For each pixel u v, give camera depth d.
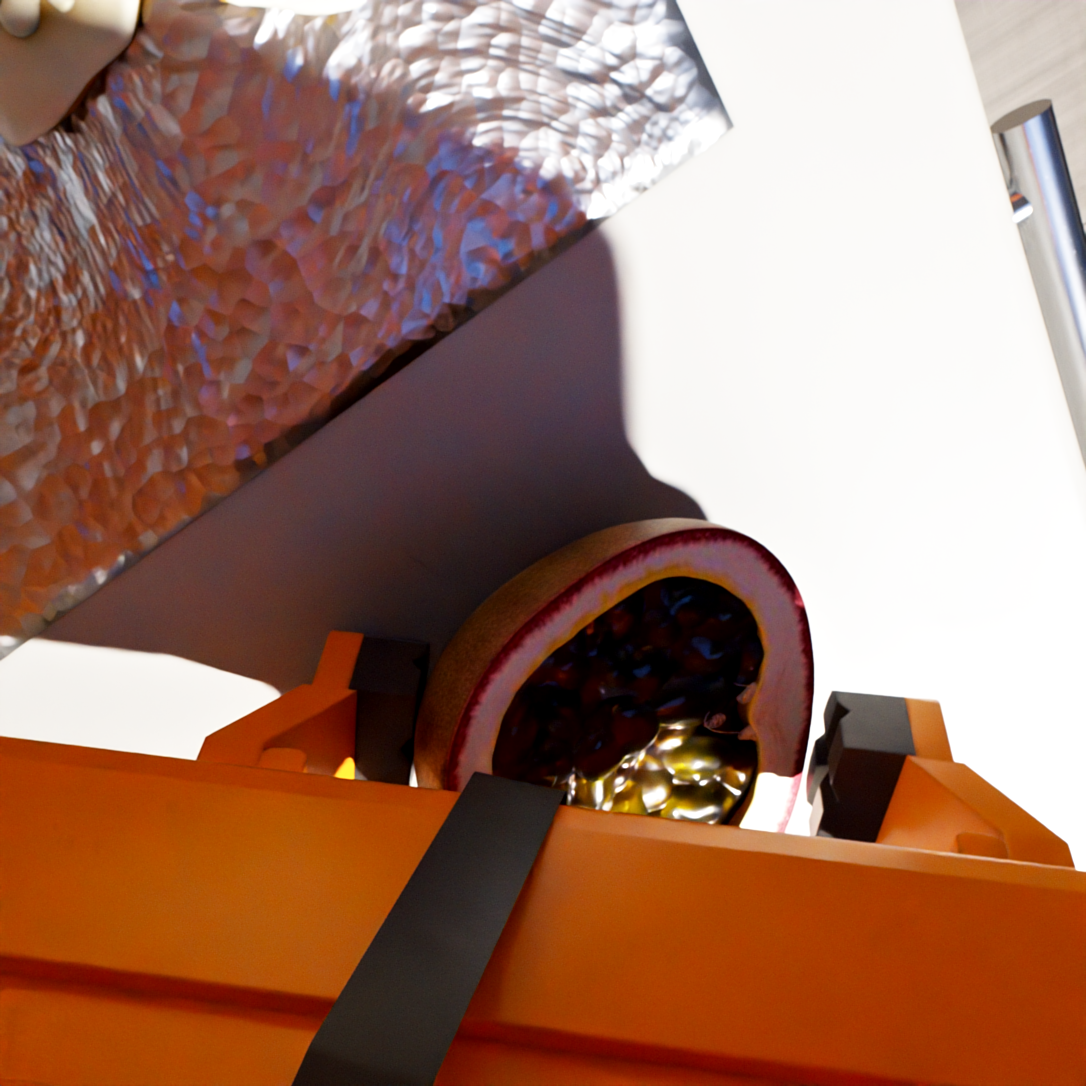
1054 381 0.214
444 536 0.216
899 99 0.191
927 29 0.187
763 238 0.199
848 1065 0.141
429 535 0.216
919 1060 0.142
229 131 0.185
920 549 0.225
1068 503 0.224
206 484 0.208
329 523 0.213
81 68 0.172
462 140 0.188
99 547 0.212
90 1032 0.144
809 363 0.208
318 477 0.210
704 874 0.160
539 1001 0.146
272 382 0.202
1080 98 0.921
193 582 0.216
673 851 0.163
